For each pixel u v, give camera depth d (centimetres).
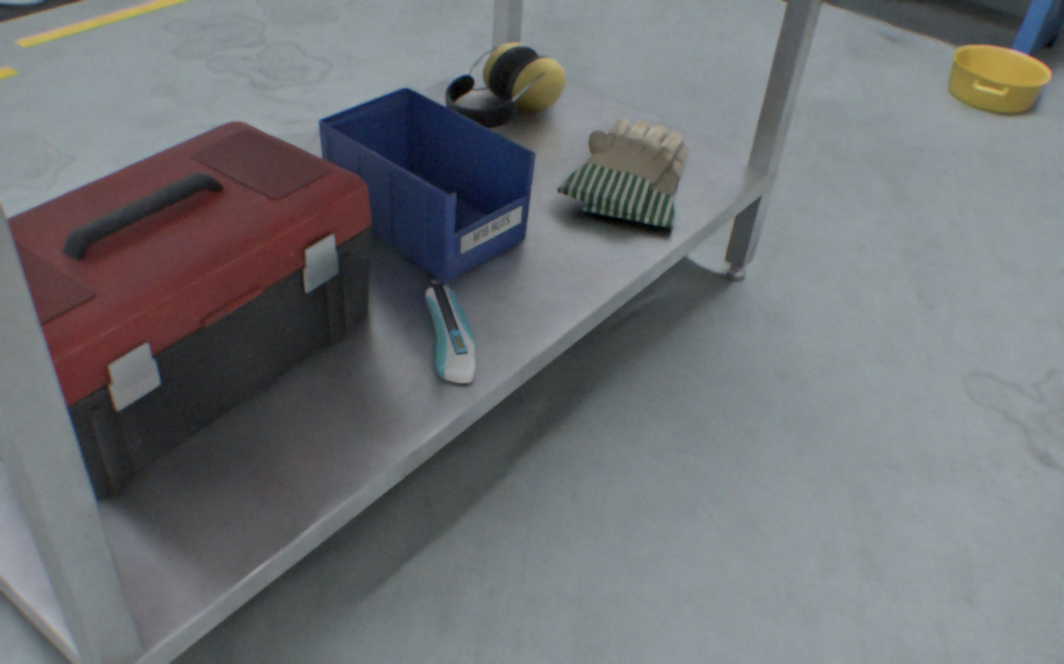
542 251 124.5
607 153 138.5
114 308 81.6
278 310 97.1
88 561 67.5
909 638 107.6
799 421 133.2
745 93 211.8
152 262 86.8
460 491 119.0
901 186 185.5
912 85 221.8
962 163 194.6
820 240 168.8
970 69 225.7
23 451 58.9
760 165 143.9
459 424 101.5
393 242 121.3
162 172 98.4
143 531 86.4
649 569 112.2
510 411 130.4
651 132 144.3
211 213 93.4
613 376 137.4
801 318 151.2
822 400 136.9
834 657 105.1
